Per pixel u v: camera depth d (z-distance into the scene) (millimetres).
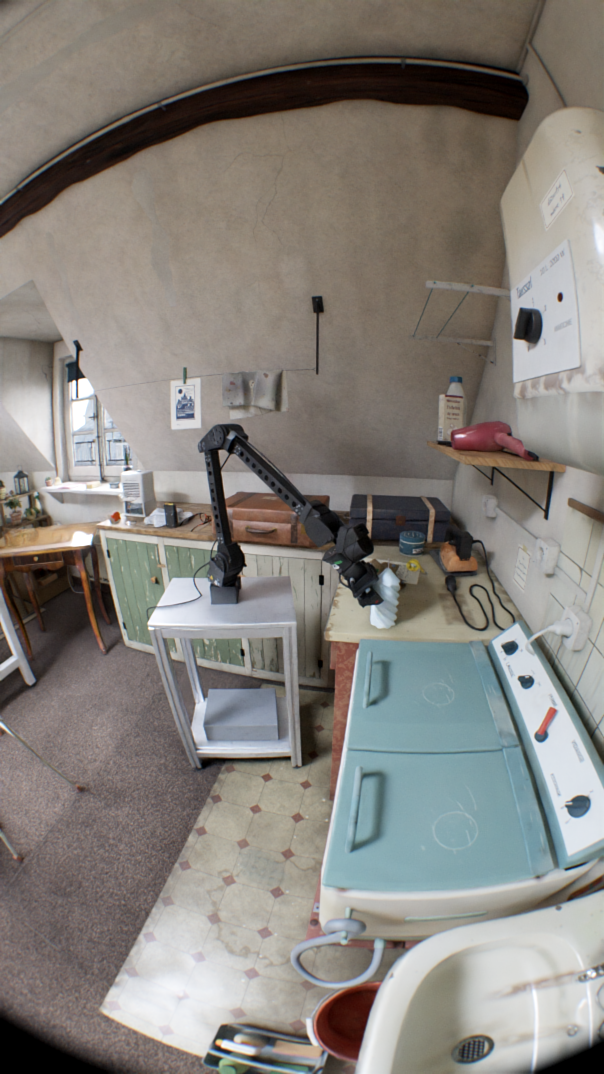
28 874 412
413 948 162
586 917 118
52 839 610
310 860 778
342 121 605
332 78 442
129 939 346
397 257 986
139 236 951
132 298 1185
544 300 280
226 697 1313
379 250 975
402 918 254
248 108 549
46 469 2411
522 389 379
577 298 221
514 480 1005
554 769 342
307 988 287
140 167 713
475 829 297
